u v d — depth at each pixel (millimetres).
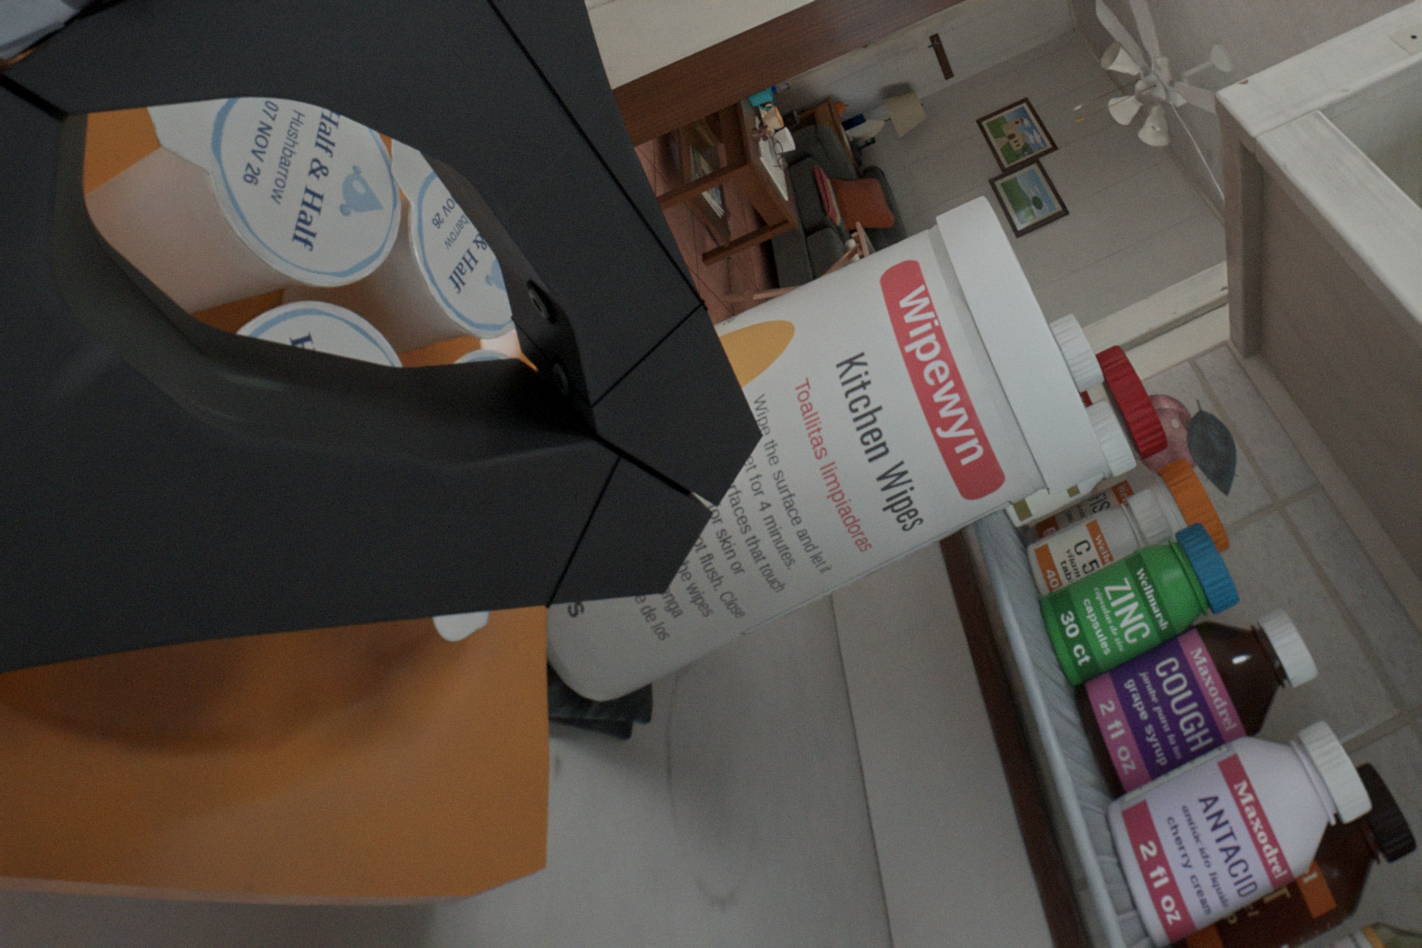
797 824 376
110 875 119
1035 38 5741
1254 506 525
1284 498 524
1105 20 3833
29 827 113
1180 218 4465
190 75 59
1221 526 427
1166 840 276
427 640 193
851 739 475
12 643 53
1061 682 339
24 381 53
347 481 66
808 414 258
